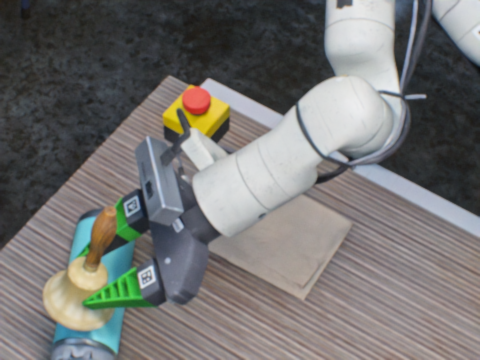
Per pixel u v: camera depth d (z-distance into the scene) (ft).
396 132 3.024
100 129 8.217
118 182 4.285
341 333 3.859
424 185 7.948
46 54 8.741
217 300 3.937
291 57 8.791
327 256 4.048
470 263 4.075
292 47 8.870
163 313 3.893
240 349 3.804
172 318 3.880
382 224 4.186
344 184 4.313
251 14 9.122
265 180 3.034
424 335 3.860
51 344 3.790
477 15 3.174
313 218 4.150
